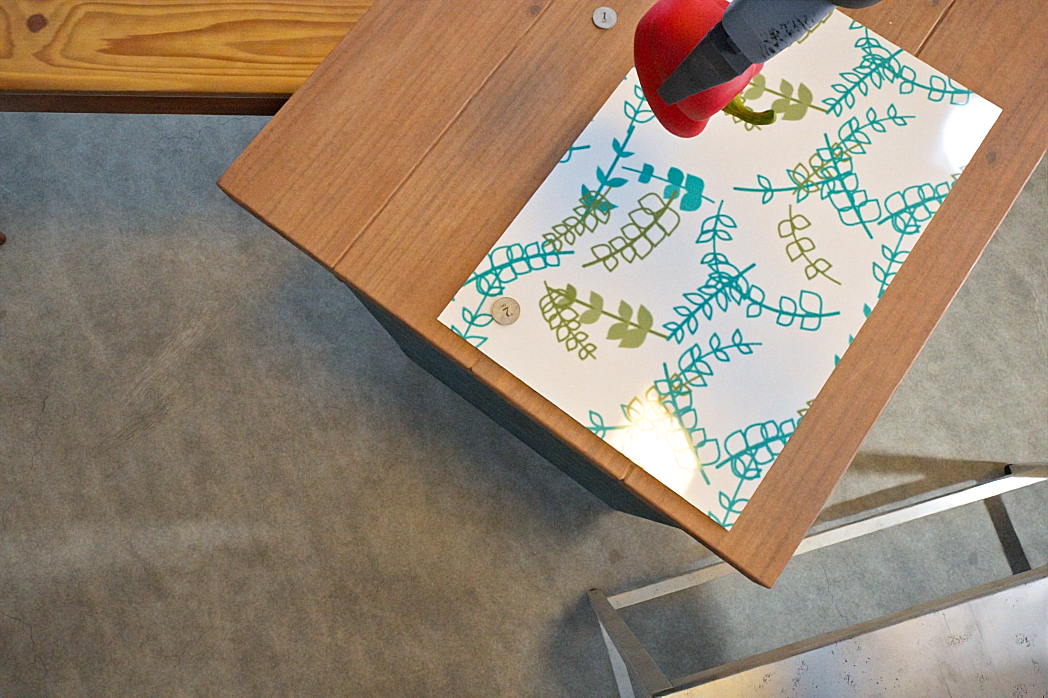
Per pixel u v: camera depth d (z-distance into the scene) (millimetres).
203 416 1500
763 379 604
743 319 615
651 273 624
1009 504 1460
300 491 1468
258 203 641
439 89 665
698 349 610
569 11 682
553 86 665
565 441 606
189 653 1403
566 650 1403
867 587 1427
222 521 1455
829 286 621
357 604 1421
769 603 1421
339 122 658
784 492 587
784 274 623
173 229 1588
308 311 1548
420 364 1445
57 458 1483
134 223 1591
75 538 1449
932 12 681
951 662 719
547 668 1396
